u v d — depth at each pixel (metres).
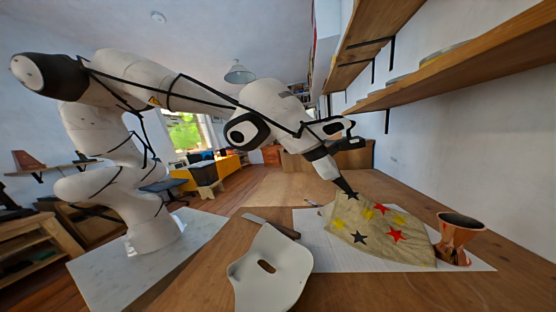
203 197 2.150
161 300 0.221
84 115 0.342
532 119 0.219
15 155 1.106
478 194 0.303
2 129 1.136
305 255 0.247
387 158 0.644
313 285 0.218
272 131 0.256
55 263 1.177
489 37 0.129
